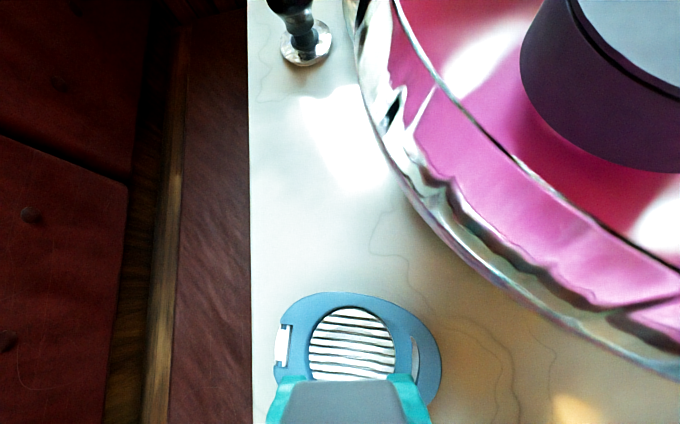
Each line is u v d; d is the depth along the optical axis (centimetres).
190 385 52.8
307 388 8.2
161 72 77.7
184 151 67.8
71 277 42.3
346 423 6.6
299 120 32.3
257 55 35.9
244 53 73.0
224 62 73.3
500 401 22.3
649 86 10.0
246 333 53.8
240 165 64.1
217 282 57.4
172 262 64.1
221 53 74.3
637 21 10.2
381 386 8.2
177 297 58.0
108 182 50.7
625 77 10.3
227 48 74.4
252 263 28.6
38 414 36.2
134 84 59.8
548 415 21.6
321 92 32.9
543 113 14.3
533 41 14.0
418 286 25.5
